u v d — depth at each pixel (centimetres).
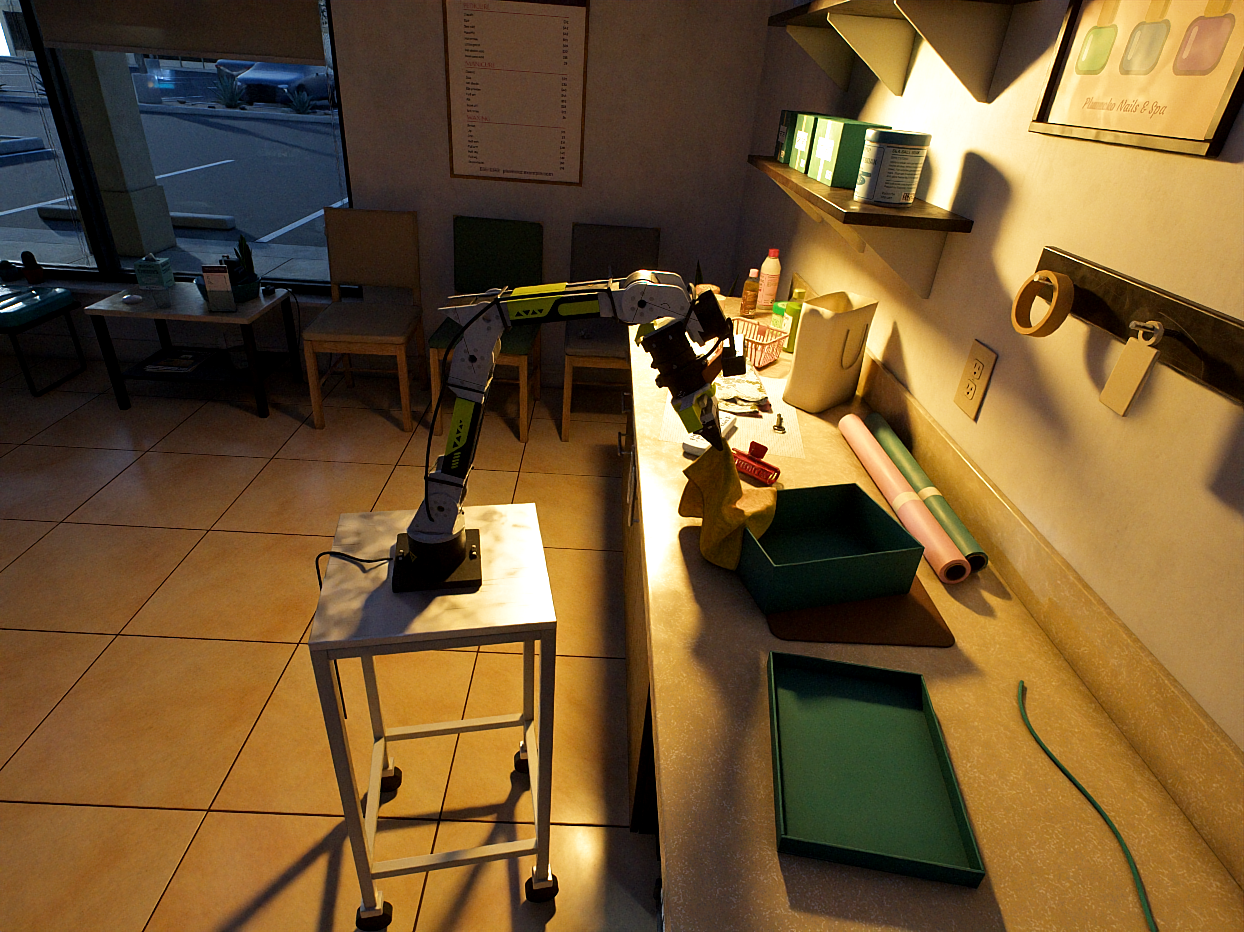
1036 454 103.0
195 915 138.1
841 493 112.2
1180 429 77.8
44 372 353.9
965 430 123.0
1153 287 81.2
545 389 377.6
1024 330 96.2
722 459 101.1
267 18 299.6
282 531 250.7
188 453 294.0
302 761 170.1
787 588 93.8
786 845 65.3
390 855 151.5
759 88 308.1
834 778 73.3
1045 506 100.3
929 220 123.4
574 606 226.4
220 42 303.9
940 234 133.0
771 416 153.3
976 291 121.8
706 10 294.2
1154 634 79.7
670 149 321.4
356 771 168.7
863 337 155.5
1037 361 103.9
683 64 304.2
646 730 132.9
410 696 189.8
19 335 362.9
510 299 89.4
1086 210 95.0
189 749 170.7
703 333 92.1
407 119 314.4
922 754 76.7
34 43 305.0
